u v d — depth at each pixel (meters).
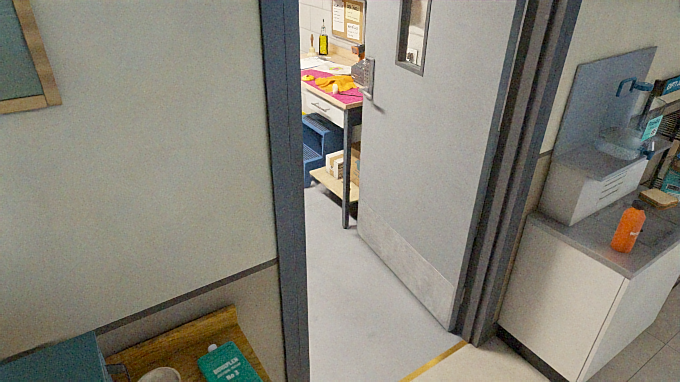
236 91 0.860
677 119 2.336
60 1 0.644
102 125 0.750
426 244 2.188
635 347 2.139
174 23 0.743
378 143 2.384
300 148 0.994
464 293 2.084
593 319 1.693
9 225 0.737
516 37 1.478
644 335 2.203
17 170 0.708
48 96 0.668
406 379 1.972
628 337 1.968
